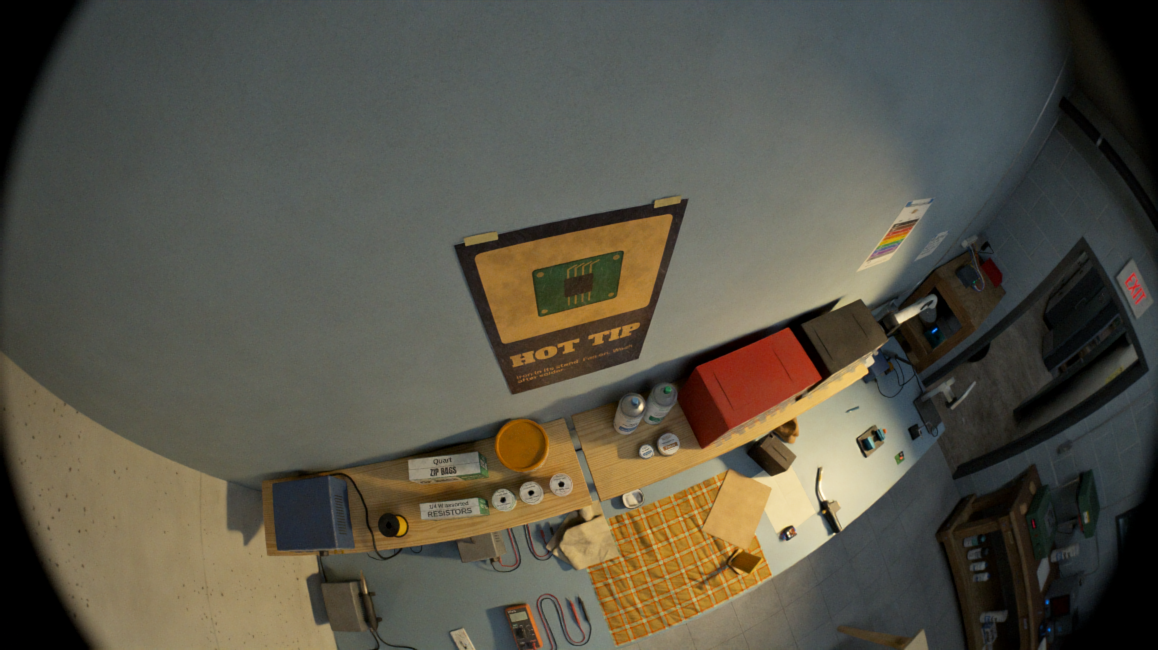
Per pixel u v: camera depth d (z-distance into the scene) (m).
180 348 0.287
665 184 0.382
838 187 0.480
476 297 0.436
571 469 0.859
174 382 0.322
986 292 1.241
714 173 0.387
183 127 0.135
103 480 0.223
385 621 0.879
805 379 0.781
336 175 0.244
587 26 0.216
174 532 0.395
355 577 0.965
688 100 0.296
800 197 0.474
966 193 0.707
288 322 0.348
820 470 1.216
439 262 0.370
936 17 0.206
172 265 0.209
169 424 0.387
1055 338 2.097
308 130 0.202
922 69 0.287
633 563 1.072
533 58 0.228
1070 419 0.681
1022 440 1.138
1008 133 0.478
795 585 1.553
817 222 0.549
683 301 0.621
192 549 0.430
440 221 0.328
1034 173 0.827
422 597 0.960
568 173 0.332
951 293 1.238
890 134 0.398
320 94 0.185
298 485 0.691
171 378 0.313
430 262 0.366
